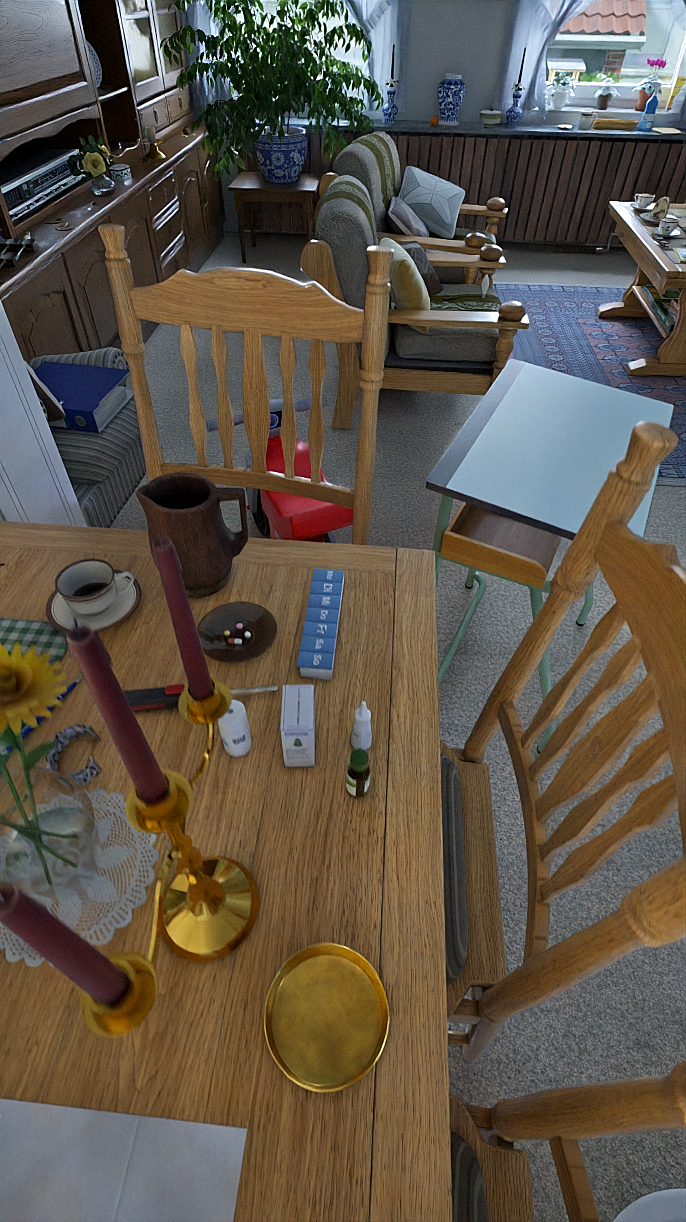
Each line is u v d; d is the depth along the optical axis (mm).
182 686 817
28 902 275
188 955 618
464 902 930
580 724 766
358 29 3692
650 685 624
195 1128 531
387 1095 549
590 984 1266
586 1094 564
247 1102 545
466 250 2964
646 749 607
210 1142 525
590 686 1797
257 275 1139
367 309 1101
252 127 3585
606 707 1746
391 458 2631
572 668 789
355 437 2746
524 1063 1173
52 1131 529
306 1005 593
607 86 4094
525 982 706
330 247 2270
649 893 492
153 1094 548
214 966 619
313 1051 568
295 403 1914
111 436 1921
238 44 3541
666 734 579
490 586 2087
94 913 652
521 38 3876
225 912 630
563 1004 1241
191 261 3988
